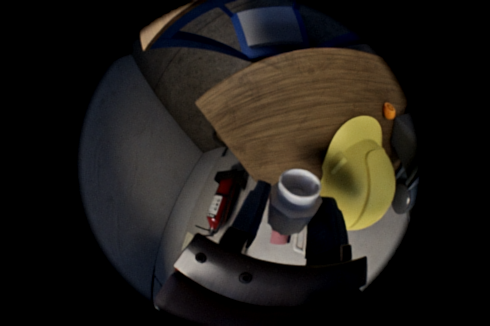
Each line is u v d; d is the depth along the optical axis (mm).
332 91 93
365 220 71
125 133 582
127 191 576
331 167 159
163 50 356
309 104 126
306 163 228
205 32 311
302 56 70
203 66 659
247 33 272
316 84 96
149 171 914
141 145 821
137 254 337
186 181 1421
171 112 1187
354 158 112
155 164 1008
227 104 161
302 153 208
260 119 173
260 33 263
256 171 301
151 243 620
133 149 711
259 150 234
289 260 326
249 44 350
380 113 58
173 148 1292
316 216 66
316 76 86
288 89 119
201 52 517
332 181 156
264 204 57
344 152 136
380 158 64
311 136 170
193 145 1646
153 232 726
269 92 131
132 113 629
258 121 177
